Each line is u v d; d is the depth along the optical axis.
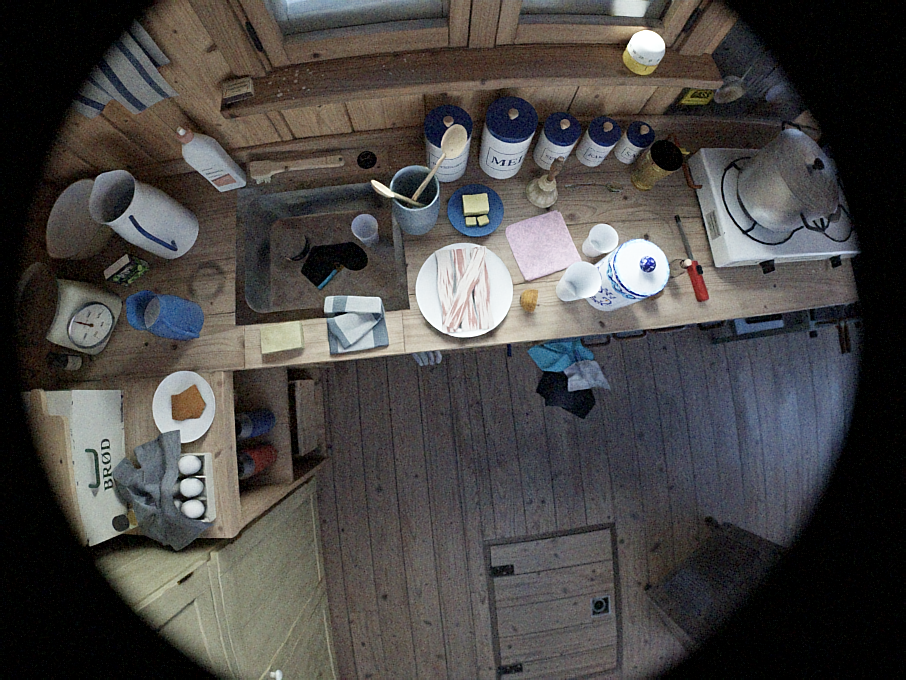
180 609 0.625
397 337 0.865
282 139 0.901
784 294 0.886
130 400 0.837
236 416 1.045
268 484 1.203
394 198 0.766
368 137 0.907
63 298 0.718
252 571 0.950
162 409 0.826
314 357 0.857
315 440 1.592
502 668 1.492
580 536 1.599
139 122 0.737
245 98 0.663
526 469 1.650
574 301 0.881
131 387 0.843
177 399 0.825
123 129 0.750
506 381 1.715
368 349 0.861
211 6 0.500
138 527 0.786
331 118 0.843
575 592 1.555
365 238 0.955
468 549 1.591
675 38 0.663
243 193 0.924
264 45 0.617
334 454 1.659
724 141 0.960
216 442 0.823
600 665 1.488
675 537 1.592
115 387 0.842
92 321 0.787
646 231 0.911
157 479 0.798
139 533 0.783
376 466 1.651
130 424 0.828
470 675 1.488
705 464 1.648
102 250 0.902
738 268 0.897
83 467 0.678
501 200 0.906
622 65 0.679
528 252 0.892
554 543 1.594
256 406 1.246
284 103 0.666
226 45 0.584
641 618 1.527
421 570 1.575
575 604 1.545
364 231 1.042
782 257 0.827
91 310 0.776
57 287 0.664
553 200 0.914
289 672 0.992
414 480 1.642
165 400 0.832
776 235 0.831
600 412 1.692
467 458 1.658
